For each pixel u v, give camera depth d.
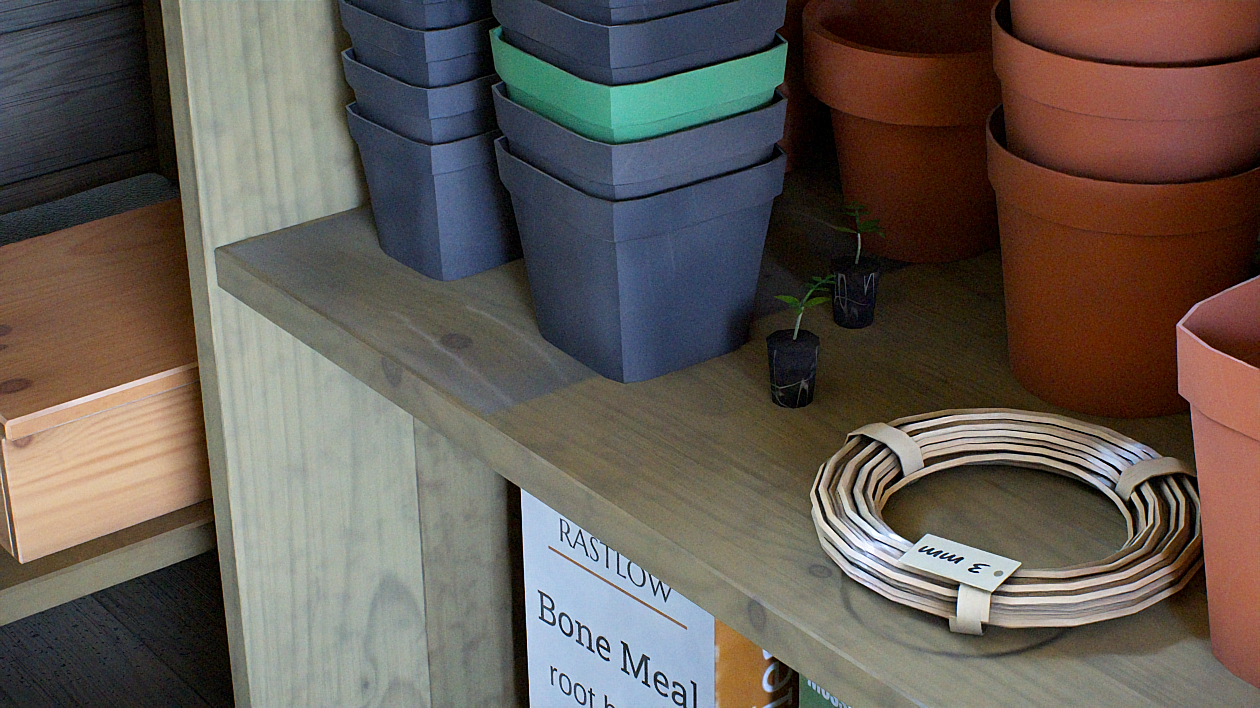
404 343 0.983
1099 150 0.864
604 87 0.880
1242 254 0.894
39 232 1.600
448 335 0.989
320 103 1.082
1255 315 0.754
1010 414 0.880
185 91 1.042
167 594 1.688
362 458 1.166
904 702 0.756
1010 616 0.777
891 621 0.792
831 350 0.971
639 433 0.911
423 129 1.001
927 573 0.785
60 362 1.257
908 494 0.866
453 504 1.211
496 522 1.233
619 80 0.883
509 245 1.048
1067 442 0.864
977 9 1.071
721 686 1.102
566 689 1.197
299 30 1.062
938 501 0.862
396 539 1.197
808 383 0.923
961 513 0.854
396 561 1.201
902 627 0.789
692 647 1.105
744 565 0.825
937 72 0.984
